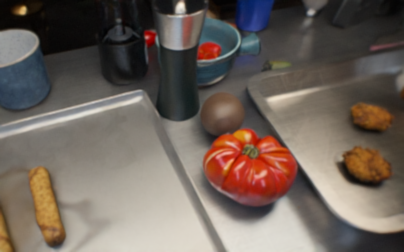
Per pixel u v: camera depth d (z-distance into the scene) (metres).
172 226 0.359
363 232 0.345
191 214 0.368
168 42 0.391
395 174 0.391
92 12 2.838
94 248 0.346
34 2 2.964
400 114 0.459
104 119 0.485
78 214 0.376
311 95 0.498
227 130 0.412
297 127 0.453
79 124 0.481
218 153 0.357
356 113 0.445
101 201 0.386
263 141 0.368
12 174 0.423
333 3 0.701
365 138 0.432
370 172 0.377
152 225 0.361
